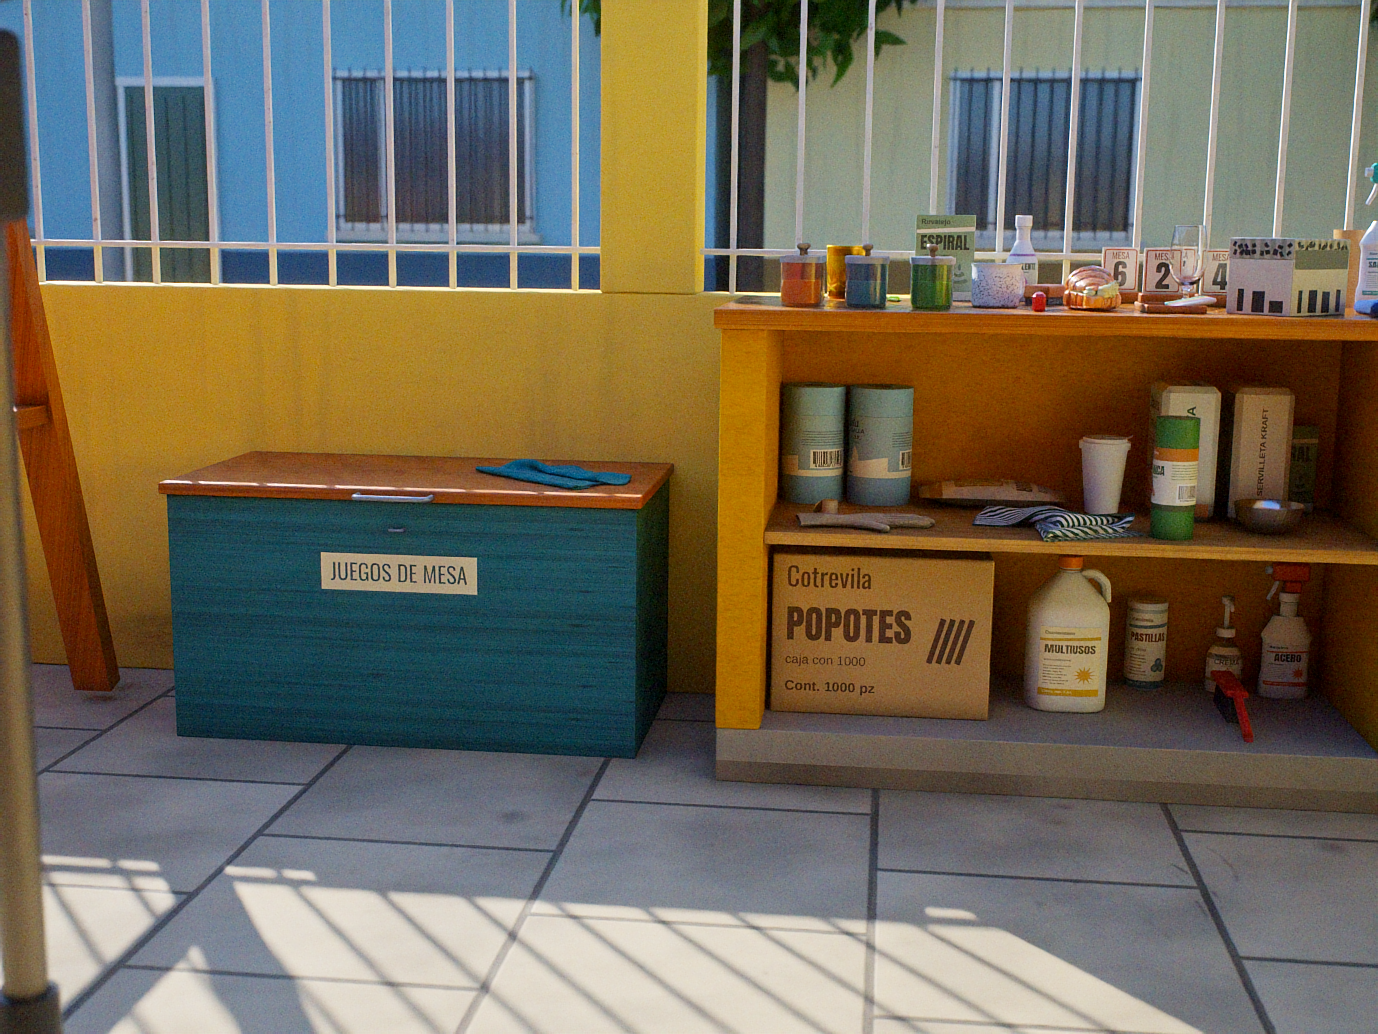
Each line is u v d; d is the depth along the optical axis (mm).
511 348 3505
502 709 3153
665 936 2353
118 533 3683
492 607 3121
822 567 3047
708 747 3214
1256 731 3018
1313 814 2882
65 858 2615
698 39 3351
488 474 3299
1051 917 2434
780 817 2836
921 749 2963
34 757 1398
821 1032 2077
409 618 3144
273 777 3010
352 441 3582
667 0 3344
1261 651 3323
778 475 3298
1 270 1322
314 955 2279
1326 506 3260
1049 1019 2118
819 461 3224
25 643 1378
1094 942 2350
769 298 3270
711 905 2463
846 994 2181
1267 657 3227
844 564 3041
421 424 3557
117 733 3258
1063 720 3072
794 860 2643
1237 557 2842
